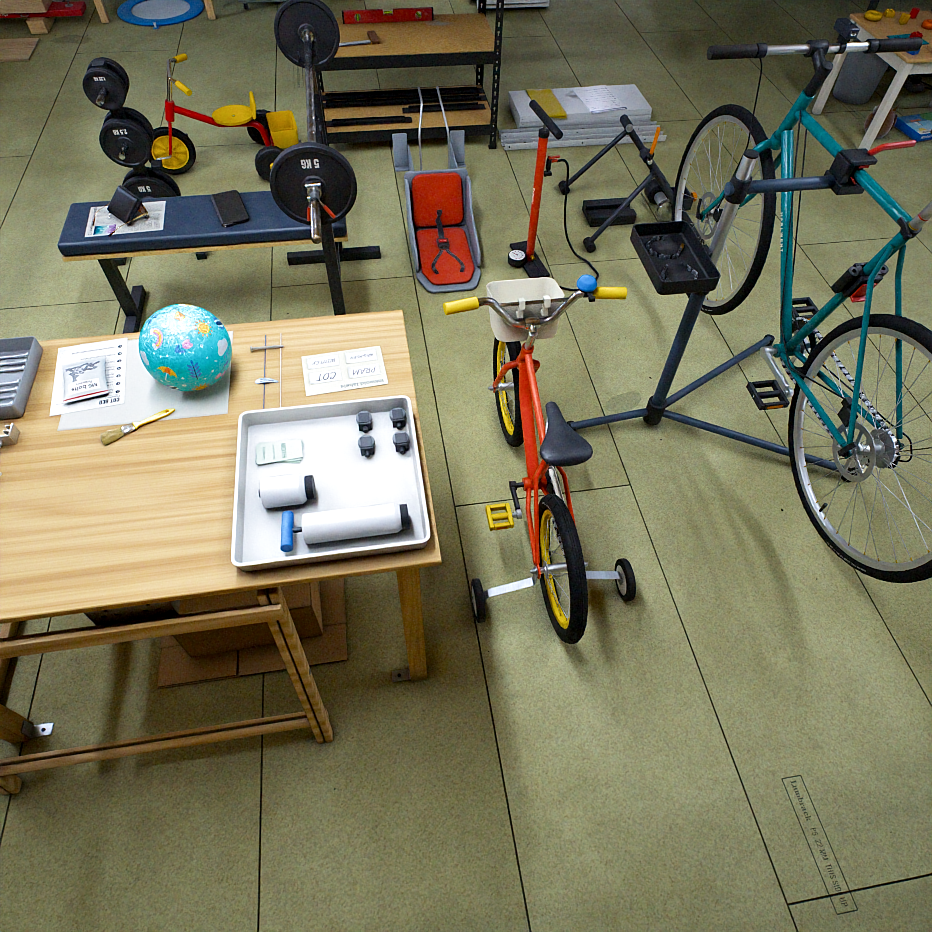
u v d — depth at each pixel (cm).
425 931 148.3
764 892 154.7
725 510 218.3
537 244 302.4
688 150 246.7
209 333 133.6
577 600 161.8
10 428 132.6
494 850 158.1
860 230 316.6
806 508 200.2
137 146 259.4
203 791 163.9
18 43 407.6
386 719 175.4
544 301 174.0
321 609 192.1
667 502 219.5
